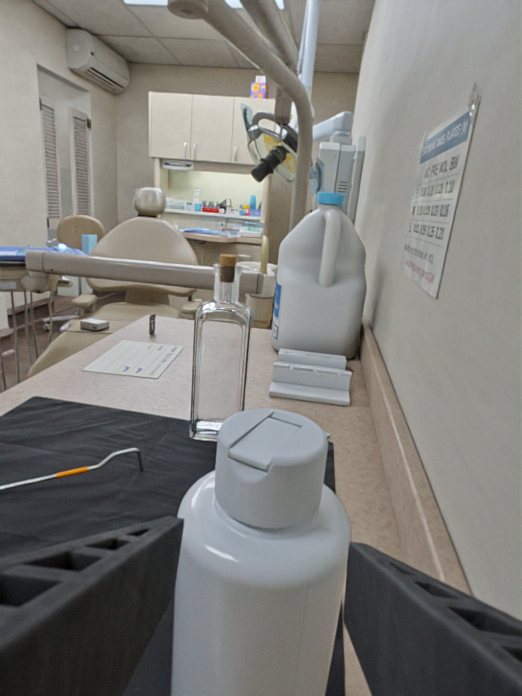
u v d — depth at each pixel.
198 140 3.628
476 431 0.250
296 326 0.711
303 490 0.110
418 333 0.417
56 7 3.429
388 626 0.062
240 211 3.793
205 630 0.113
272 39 1.048
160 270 1.426
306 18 2.443
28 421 0.453
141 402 0.519
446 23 0.475
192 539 0.113
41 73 4.270
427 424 0.349
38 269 1.464
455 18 0.436
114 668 0.053
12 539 0.300
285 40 1.079
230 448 0.111
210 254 3.699
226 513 0.117
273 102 3.463
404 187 0.608
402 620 0.057
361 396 0.592
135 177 4.942
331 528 0.118
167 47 4.069
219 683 0.115
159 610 0.078
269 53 0.863
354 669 0.234
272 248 4.929
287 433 0.119
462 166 0.338
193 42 3.885
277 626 0.107
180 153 3.679
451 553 0.252
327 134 1.908
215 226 3.923
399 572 0.067
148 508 0.340
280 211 4.803
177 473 0.387
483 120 0.309
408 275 0.491
